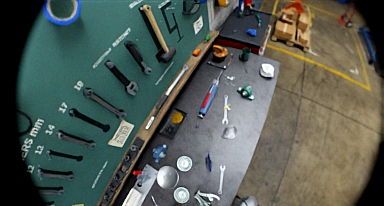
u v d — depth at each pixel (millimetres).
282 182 1371
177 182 744
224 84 1053
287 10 2389
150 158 865
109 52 453
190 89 1074
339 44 2236
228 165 784
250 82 1029
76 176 454
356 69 1881
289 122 1693
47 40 242
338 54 2108
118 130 642
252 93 984
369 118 1431
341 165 1275
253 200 511
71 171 427
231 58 1153
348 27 2509
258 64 1101
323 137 1503
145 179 723
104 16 370
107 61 461
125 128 686
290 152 1515
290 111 1760
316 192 1217
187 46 944
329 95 1757
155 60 713
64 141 381
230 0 1348
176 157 848
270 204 1280
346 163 1266
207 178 765
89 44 368
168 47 709
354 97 1649
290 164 1448
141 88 699
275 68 1060
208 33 1135
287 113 1755
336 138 1451
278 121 1726
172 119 968
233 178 744
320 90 1824
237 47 1248
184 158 829
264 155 1560
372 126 1363
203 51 1014
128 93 627
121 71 542
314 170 1346
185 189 730
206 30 1101
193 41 989
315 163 1381
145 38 587
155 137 930
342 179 1192
